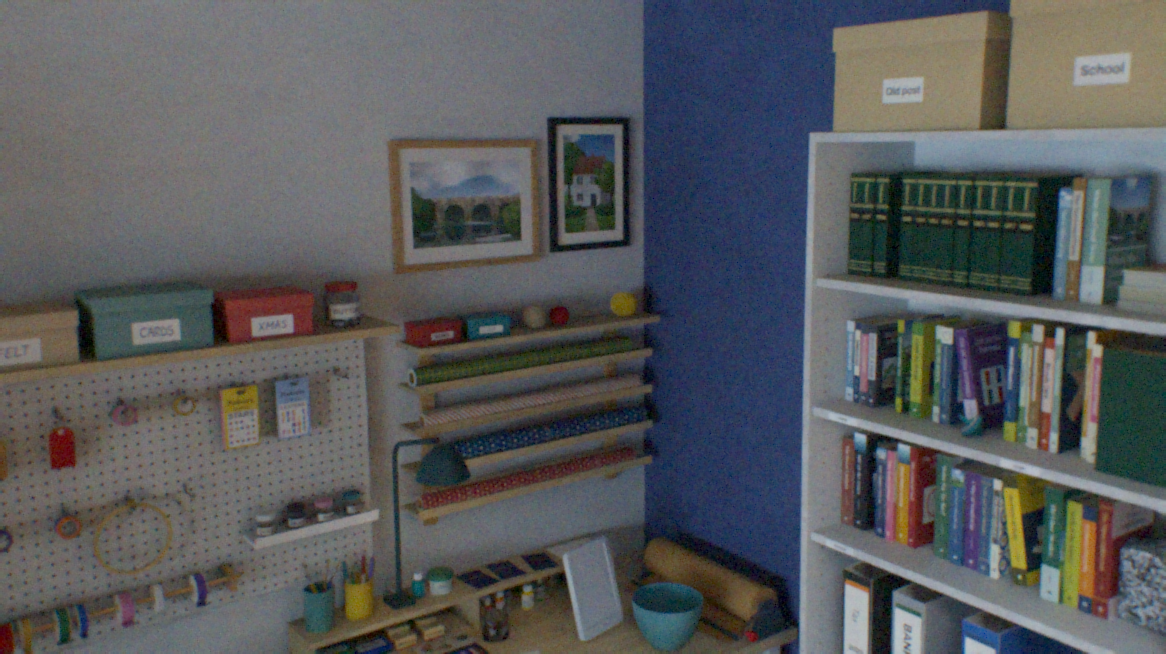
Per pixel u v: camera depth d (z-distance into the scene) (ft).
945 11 7.556
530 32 9.468
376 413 9.033
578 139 9.877
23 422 7.357
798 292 8.934
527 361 9.528
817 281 7.343
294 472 8.537
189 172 7.897
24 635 7.309
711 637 9.090
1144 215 6.269
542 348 9.971
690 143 9.830
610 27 9.978
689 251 9.997
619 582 10.184
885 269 7.277
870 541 7.469
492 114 9.339
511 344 9.757
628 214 10.310
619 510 10.796
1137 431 5.882
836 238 7.423
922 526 7.369
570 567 8.984
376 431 9.055
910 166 7.798
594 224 10.110
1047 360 6.392
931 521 7.424
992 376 6.958
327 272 8.616
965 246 6.742
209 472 8.138
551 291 9.950
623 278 10.448
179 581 8.114
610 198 10.186
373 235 8.812
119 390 7.685
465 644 8.885
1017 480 6.689
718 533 10.094
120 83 7.558
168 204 7.839
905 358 7.263
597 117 10.017
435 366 9.035
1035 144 7.061
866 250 7.350
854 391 7.603
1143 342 6.216
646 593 9.156
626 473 10.790
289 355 8.388
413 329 8.806
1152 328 5.567
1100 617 6.342
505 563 9.815
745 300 9.457
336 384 8.651
